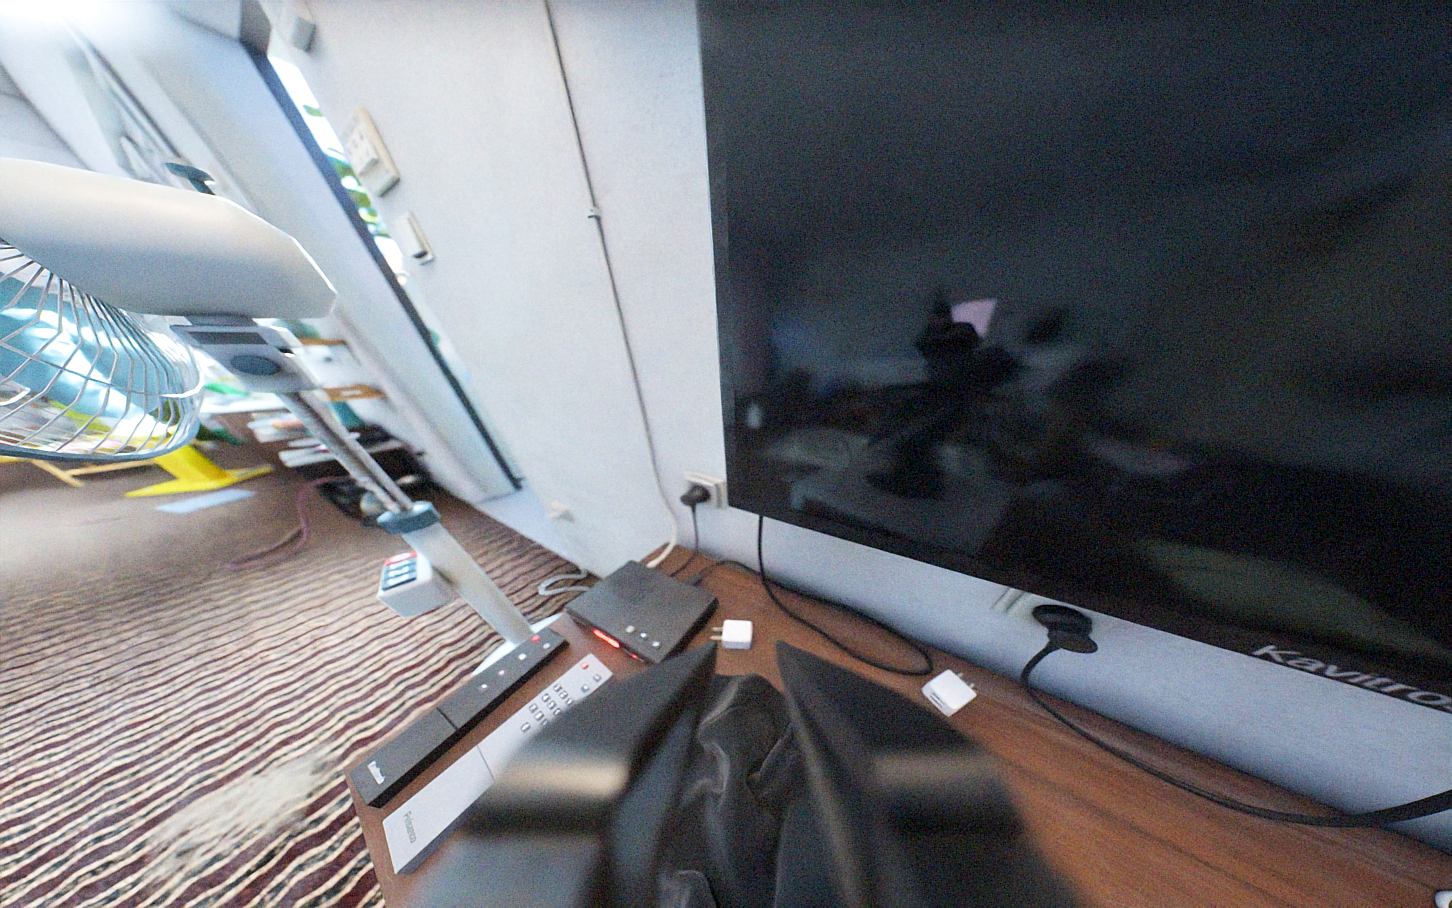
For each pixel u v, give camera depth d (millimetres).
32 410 2626
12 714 660
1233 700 254
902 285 143
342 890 438
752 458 251
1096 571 165
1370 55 74
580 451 626
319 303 292
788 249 159
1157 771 253
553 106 283
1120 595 165
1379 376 95
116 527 1392
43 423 2673
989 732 284
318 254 917
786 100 130
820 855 199
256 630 858
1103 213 105
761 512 282
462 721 283
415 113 373
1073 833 224
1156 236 102
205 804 524
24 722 645
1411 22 71
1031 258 119
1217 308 104
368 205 2042
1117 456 136
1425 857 212
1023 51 97
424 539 430
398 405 1242
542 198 344
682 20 208
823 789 63
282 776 558
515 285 450
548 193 336
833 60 118
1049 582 181
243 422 1737
